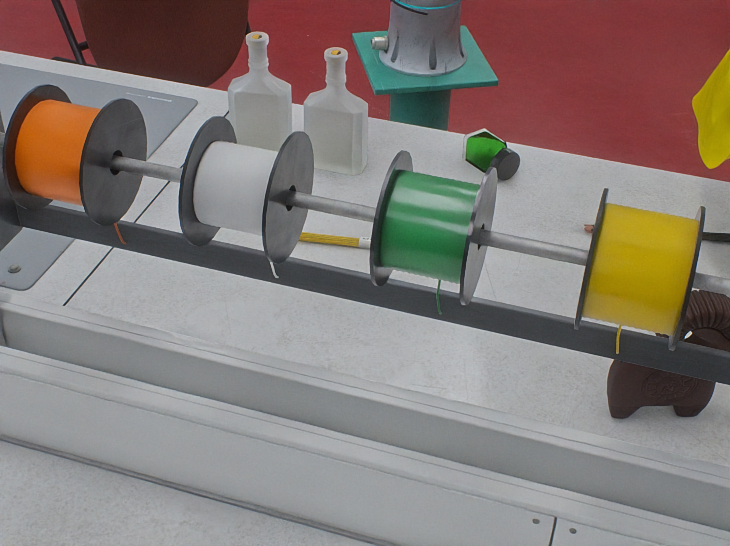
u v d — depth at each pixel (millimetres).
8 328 1021
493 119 3269
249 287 1195
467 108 3319
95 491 962
